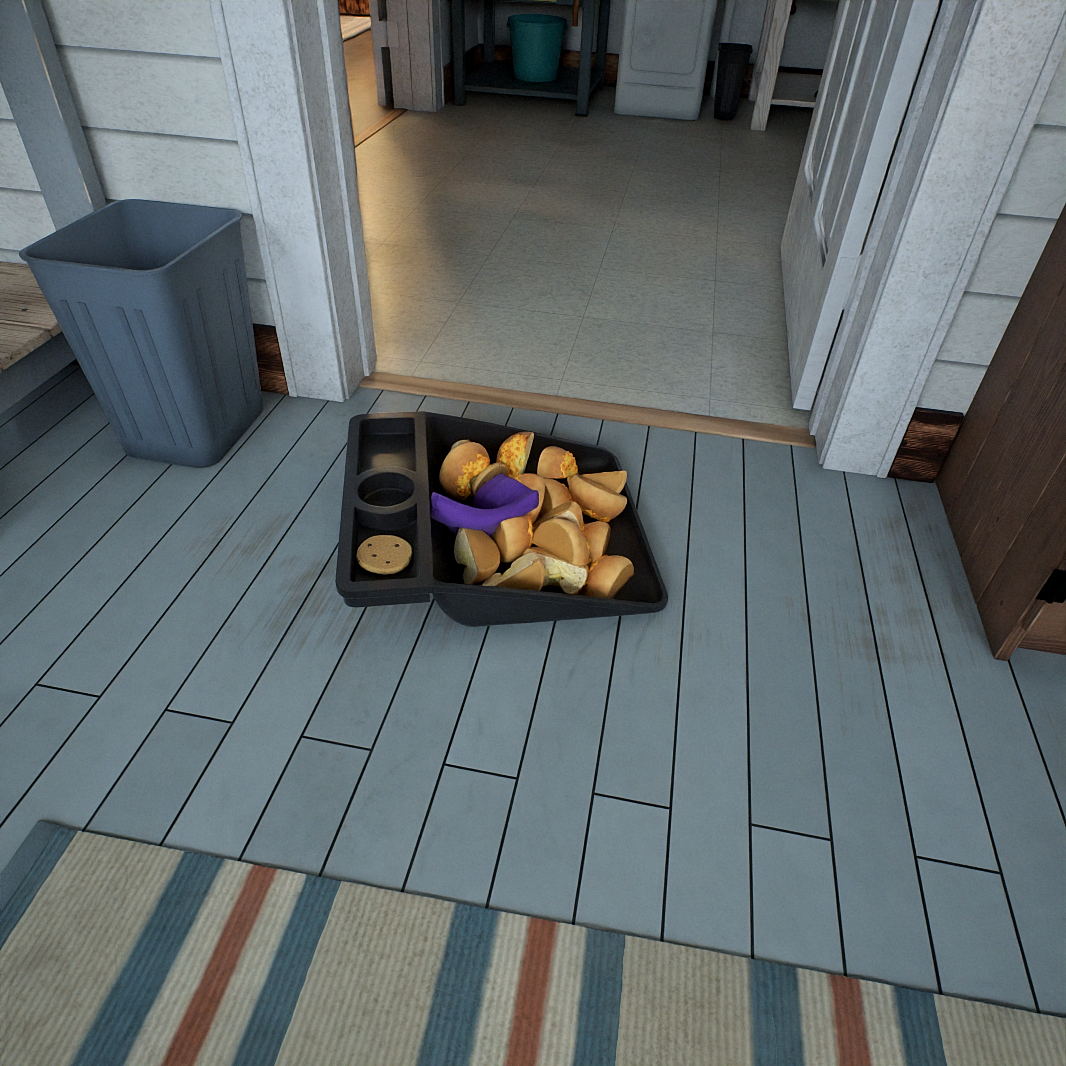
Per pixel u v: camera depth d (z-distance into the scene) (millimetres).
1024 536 1021
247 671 994
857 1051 691
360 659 1015
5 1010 692
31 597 1078
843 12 1723
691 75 3186
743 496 1311
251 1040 681
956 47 983
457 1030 692
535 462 1341
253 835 828
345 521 1049
